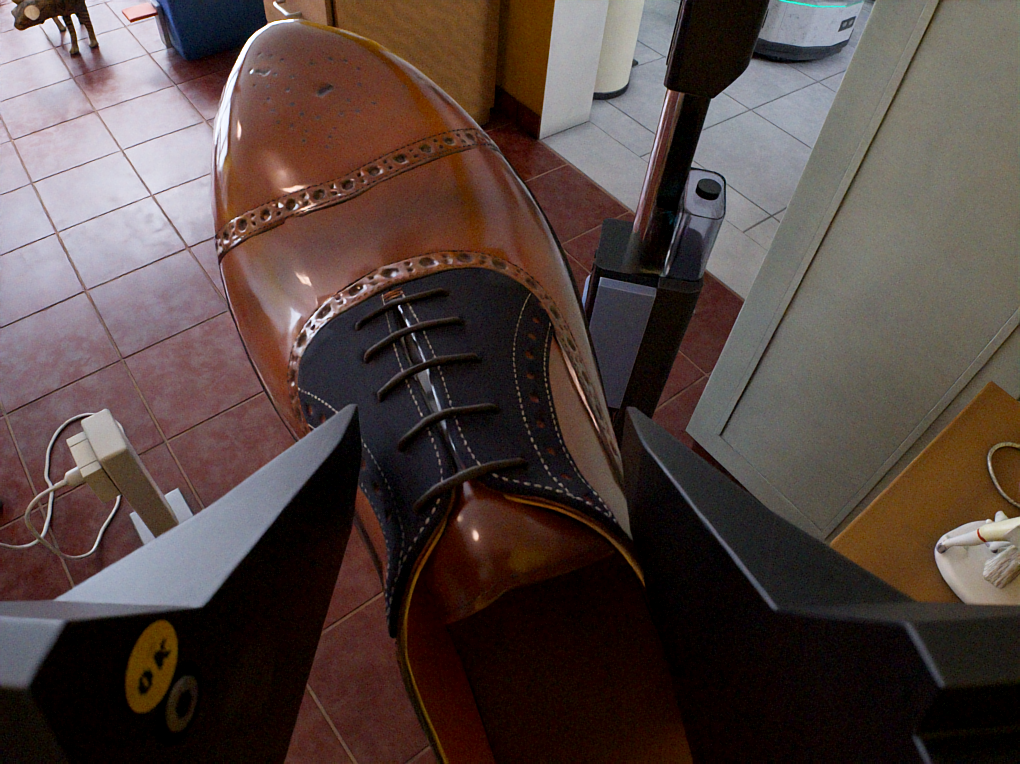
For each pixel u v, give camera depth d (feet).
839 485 3.627
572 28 6.112
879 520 1.643
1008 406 1.896
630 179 6.558
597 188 6.433
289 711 0.316
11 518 4.059
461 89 6.443
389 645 3.813
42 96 6.829
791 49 8.008
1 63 7.208
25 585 3.820
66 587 3.840
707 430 4.320
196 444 4.486
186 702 0.221
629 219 6.194
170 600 0.235
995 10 2.071
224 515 0.288
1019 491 1.721
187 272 5.417
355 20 5.294
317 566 0.340
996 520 1.598
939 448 1.788
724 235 6.164
